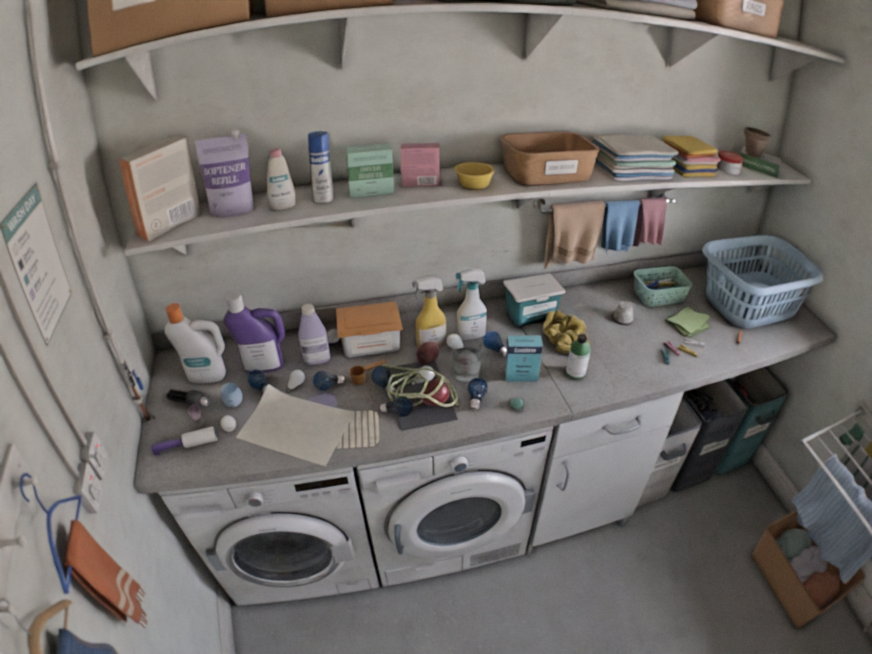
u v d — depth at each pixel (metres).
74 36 1.088
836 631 1.610
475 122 1.665
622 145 1.676
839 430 1.887
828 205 1.828
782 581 1.792
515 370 1.670
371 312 1.792
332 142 1.578
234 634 1.759
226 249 1.671
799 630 1.667
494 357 1.789
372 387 1.669
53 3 0.918
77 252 1.174
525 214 1.909
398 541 1.652
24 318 0.860
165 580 1.326
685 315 1.955
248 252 1.701
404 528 1.686
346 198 1.537
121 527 1.142
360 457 1.448
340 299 1.901
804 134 1.872
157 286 1.663
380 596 1.970
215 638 1.578
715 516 2.234
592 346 1.835
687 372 1.722
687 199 2.065
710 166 1.749
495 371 1.735
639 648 1.741
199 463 1.390
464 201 1.540
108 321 1.354
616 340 1.861
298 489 1.496
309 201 1.526
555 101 1.689
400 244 1.844
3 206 0.789
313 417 1.556
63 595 0.744
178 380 1.660
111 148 1.360
